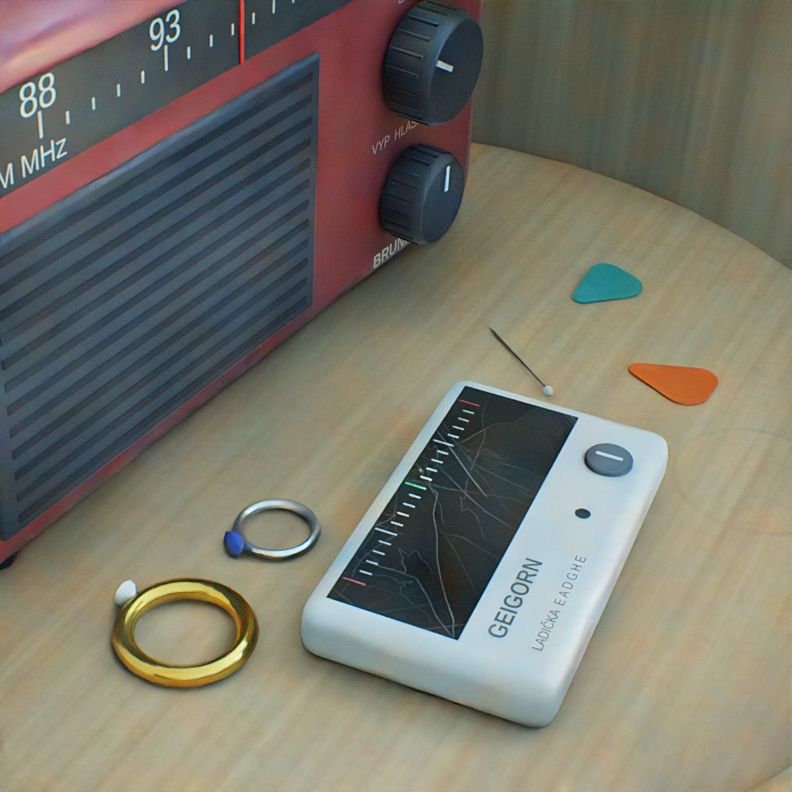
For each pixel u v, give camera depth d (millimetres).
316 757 342
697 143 566
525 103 591
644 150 577
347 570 365
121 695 353
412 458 400
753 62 541
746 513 414
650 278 503
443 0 455
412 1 440
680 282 502
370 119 444
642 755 347
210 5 361
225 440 427
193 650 365
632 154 581
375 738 347
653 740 350
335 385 449
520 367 461
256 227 410
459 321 478
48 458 368
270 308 429
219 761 339
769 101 545
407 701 356
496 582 365
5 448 352
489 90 596
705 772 344
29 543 390
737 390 457
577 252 514
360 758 342
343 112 430
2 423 348
